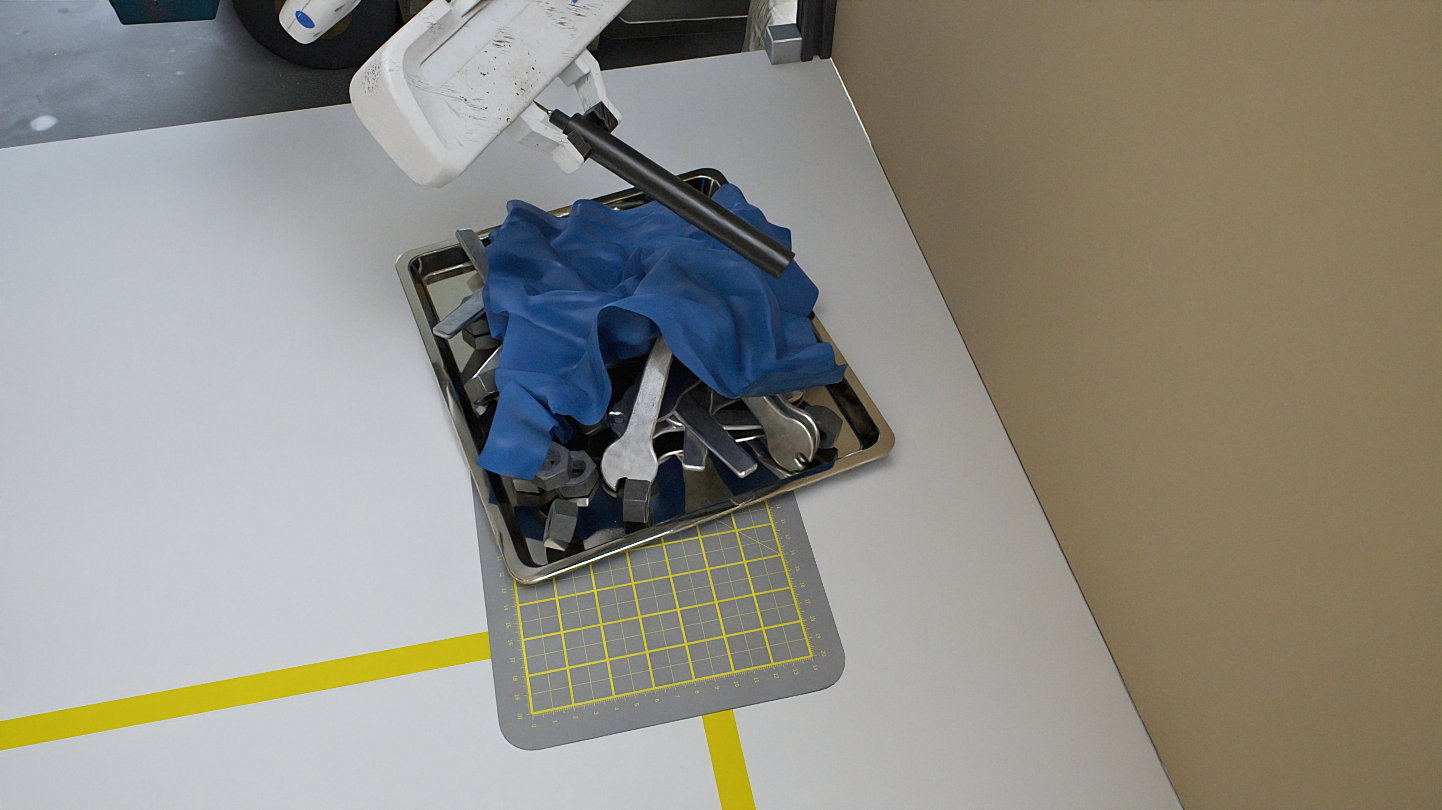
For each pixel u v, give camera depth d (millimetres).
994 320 831
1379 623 481
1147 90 584
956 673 728
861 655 735
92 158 1022
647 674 722
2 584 762
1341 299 470
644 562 772
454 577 767
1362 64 436
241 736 699
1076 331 707
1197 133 548
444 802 676
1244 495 561
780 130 1053
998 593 763
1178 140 564
